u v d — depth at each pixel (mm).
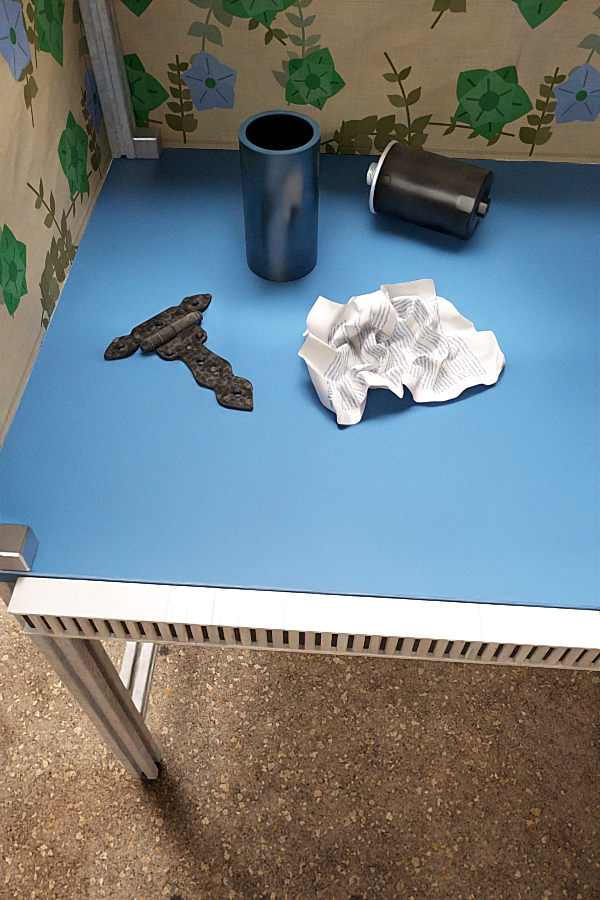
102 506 607
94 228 829
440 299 719
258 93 866
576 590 562
